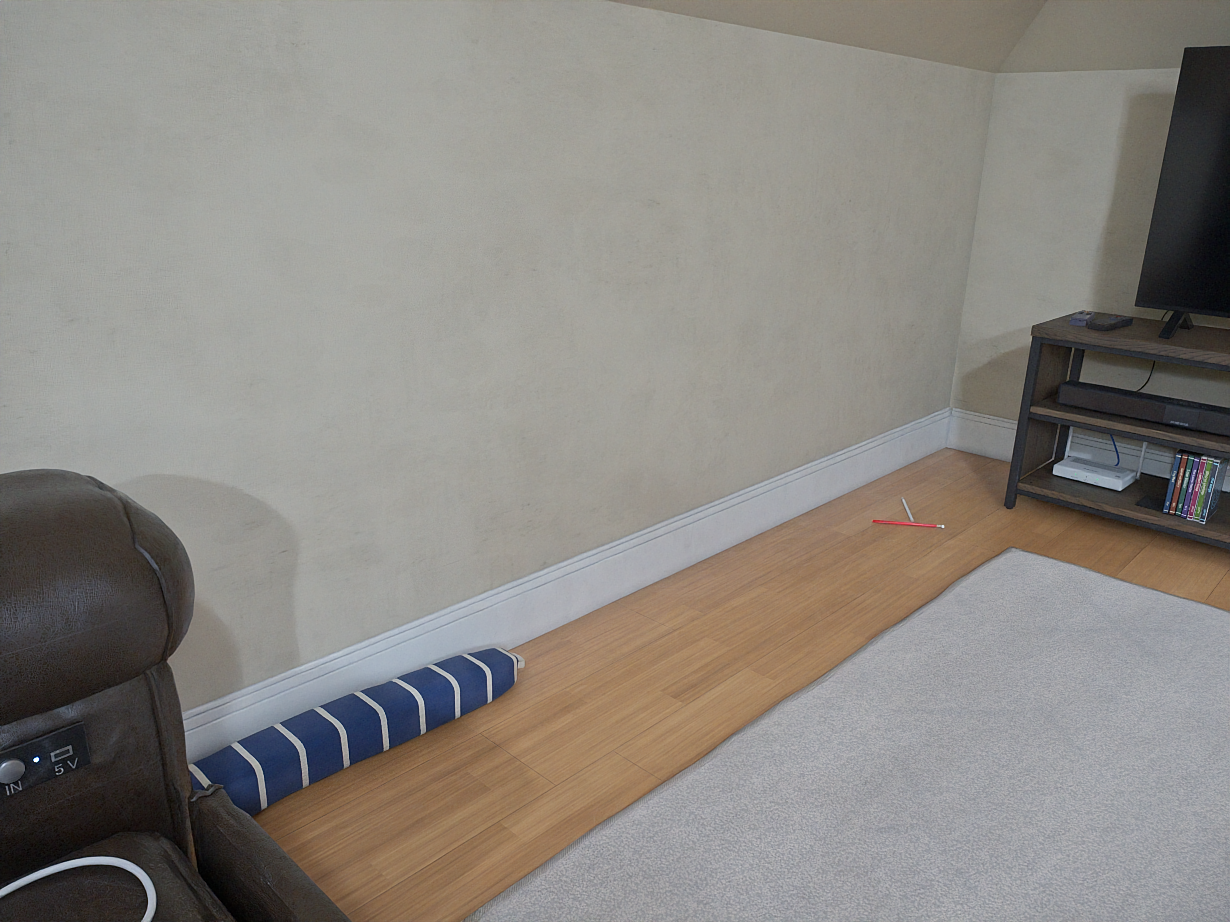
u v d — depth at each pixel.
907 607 2.055
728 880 1.264
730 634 1.923
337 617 1.541
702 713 1.650
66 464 1.179
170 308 1.227
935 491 2.770
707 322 2.078
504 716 1.628
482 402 1.658
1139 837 1.359
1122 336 2.358
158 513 1.281
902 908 1.222
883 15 2.163
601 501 1.960
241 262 1.282
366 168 1.385
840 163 2.318
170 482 1.283
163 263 1.207
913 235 2.688
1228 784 1.479
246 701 1.440
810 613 2.018
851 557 2.303
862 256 2.505
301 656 1.508
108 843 0.716
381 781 1.453
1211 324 2.577
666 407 2.044
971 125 2.792
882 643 1.880
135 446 1.237
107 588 0.728
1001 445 3.057
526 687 1.717
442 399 1.592
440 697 1.571
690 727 1.609
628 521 2.043
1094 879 1.277
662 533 2.126
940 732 1.601
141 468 1.249
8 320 1.094
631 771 1.492
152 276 1.201
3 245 1.072
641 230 1.851
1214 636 1.944
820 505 2.637
